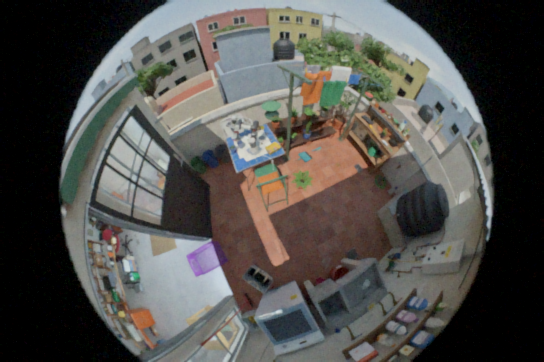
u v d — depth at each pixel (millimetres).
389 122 1674
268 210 2259
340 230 2086
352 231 2065
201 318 855
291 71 1049
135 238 1961
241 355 694
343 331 742
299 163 2606
